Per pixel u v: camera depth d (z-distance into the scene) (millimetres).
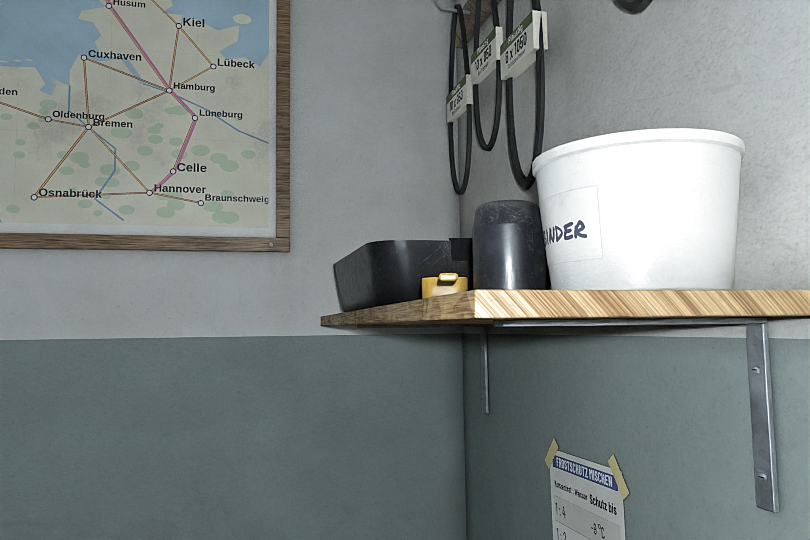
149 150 1366
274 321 1401
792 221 595
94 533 1287
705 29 710
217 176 1393
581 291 471
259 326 1393
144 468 1318
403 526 1425
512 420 1210
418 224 1493
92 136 1343
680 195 526
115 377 1321
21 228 1298
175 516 1323
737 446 659
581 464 959
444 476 1455
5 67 1318
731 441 667
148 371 1336
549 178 589
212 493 1343
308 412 1401
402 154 1499
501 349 1264
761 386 619
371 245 919
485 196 1355
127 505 1305
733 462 664
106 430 1308
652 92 801
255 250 1389
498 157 1287
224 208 1390
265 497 1365
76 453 1292
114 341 1326
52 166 1321
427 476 1446
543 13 998
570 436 995
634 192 531
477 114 1259
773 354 615
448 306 510
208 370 1362
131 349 1332
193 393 1352
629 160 532
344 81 1484
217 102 1407
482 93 1376
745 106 652
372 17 1512
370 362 1440
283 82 1435
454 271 921
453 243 914
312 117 1460
